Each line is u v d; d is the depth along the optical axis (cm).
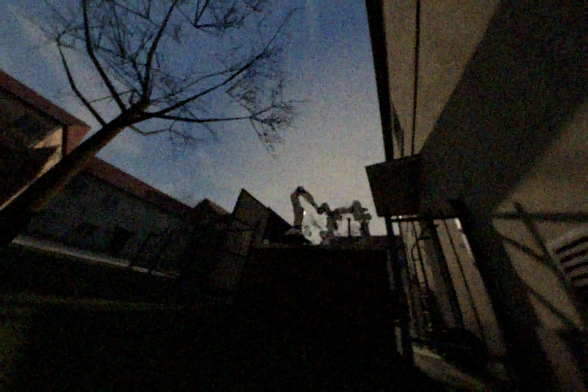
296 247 188.9
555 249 55.5
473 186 106.8
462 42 90.7
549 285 60.7
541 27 48.8
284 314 158.0
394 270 126.8
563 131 48.5
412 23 154.5
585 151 43.5
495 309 89.5
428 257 275.7
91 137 289.3
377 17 315.9
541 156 57.3
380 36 338.5
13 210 209.5
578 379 50.2
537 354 67.9
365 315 123.9
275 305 167.9
